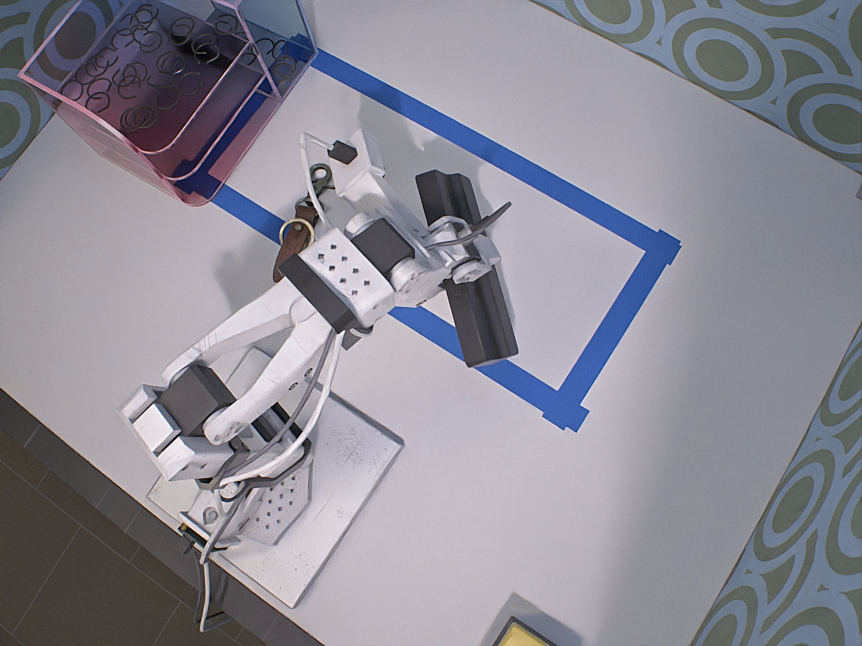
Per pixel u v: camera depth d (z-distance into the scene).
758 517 0.585
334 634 0.583
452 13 0.737
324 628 0.585
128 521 0.622
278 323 0.394
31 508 1.546
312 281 0.378
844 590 0.392
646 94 0.697
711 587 0.573
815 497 0.506
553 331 0.639
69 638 1.464
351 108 0.714
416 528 0.602
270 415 0.509
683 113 0.689
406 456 0.619
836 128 0.629
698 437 0.606
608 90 0.701
